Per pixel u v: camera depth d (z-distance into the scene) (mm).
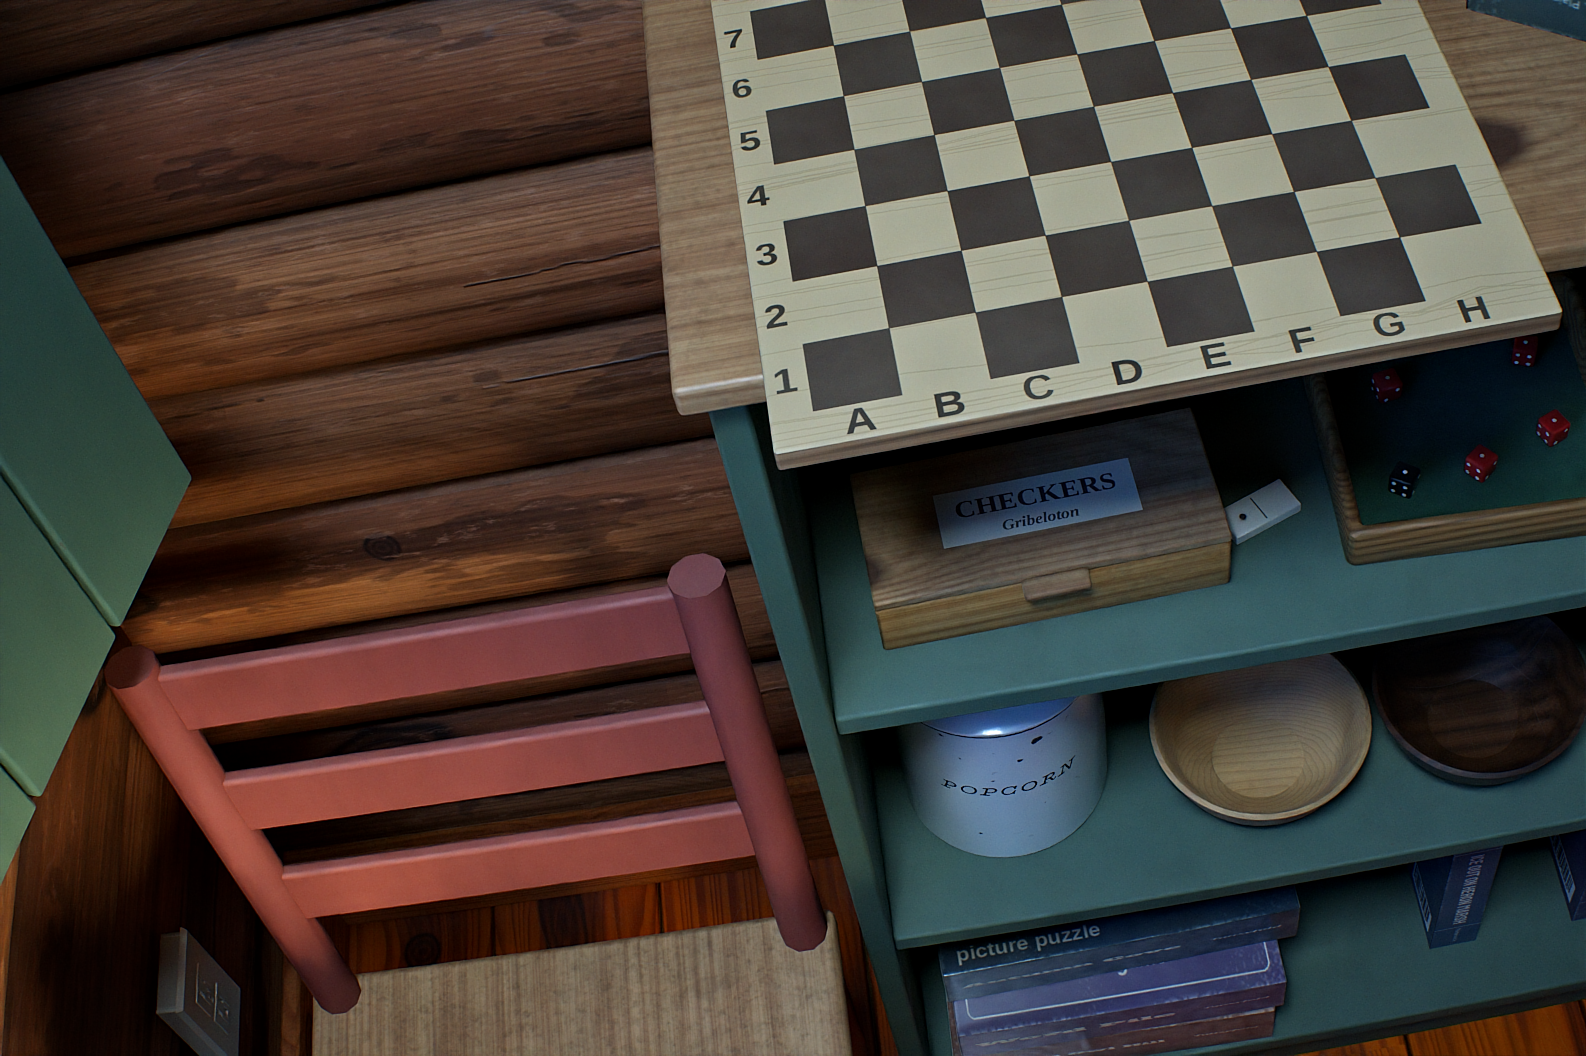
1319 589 1270
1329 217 978
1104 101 1045
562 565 1650
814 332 984
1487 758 1520
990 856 1548
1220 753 1564
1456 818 1507
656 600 1225
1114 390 937
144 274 1380
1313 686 1556
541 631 1237
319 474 1544
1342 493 1269
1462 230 961
